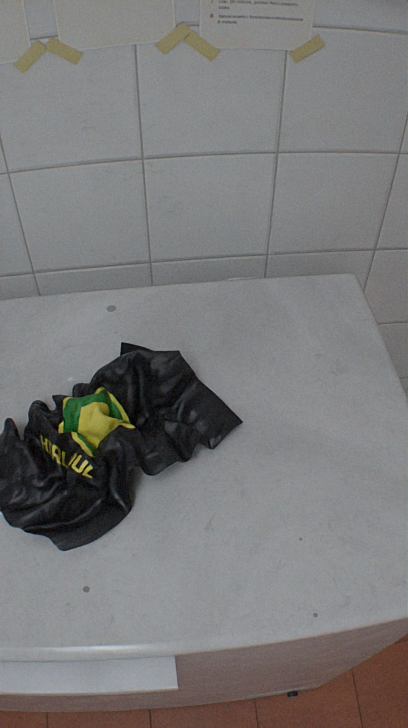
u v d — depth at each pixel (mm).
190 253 922
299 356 728
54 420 609
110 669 492
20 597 521
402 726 1077
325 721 1105
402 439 642
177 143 761
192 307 787
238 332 756
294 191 844
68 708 1007
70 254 895
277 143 775
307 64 679
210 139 761
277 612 513
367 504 588
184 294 805
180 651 495
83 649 490
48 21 599
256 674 730
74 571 542
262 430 655
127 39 631
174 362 623
